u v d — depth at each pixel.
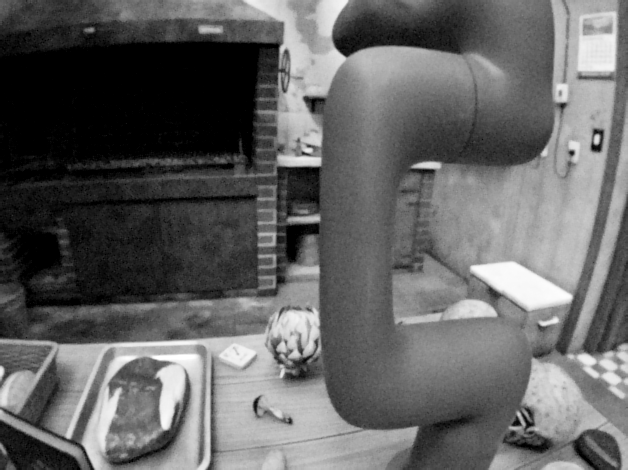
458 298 2.560
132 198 2.073
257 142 2.168
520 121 0.225
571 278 1.841
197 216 2.231
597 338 1.800
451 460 0.277
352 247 0.218
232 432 0.513
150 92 2.520
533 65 0.214
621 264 1.652
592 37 1.514
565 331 1.858
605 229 1.616
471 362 0.243
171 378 0.562
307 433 0.521
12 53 1.596
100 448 0.411
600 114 1.571
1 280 1.985
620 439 0.452
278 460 0.445
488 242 2.561
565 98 1.757
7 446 0.278
